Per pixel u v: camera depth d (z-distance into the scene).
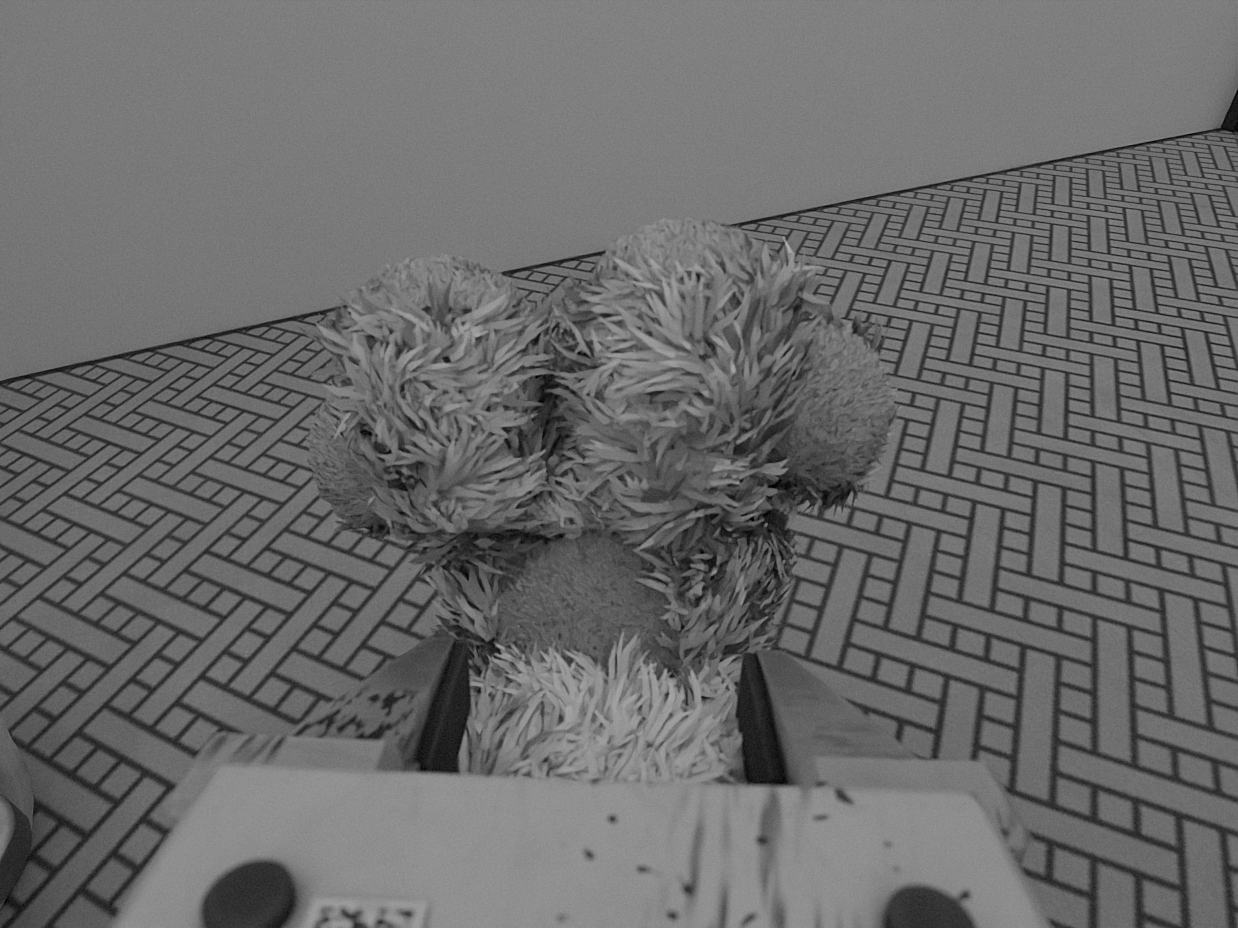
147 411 0.399
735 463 0.117
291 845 0.058
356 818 0.060
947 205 0.546
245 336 0.451
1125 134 0.611
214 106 0.383
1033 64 0.539
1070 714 0.250
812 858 0.058
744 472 0.118
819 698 0.105
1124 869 0.213
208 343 0.448
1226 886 0.208
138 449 0.376
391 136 0.422
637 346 0.117
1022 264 0.477
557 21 0.415
